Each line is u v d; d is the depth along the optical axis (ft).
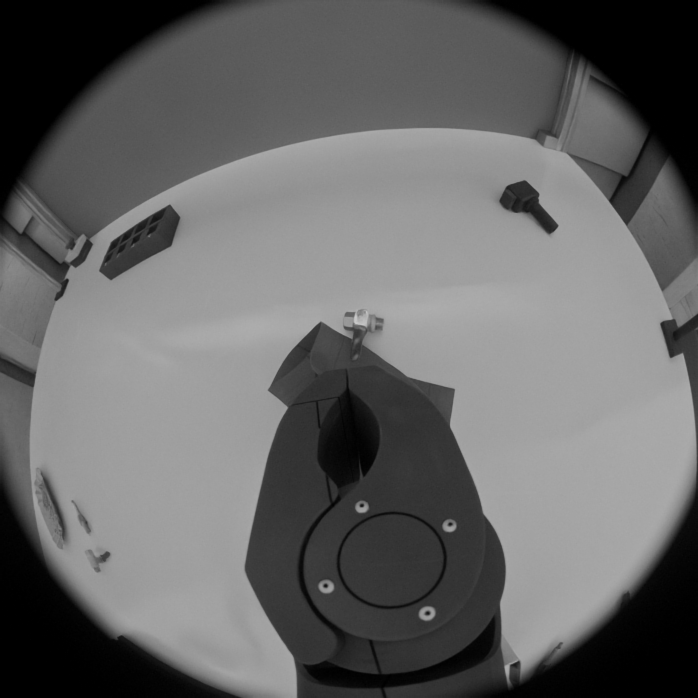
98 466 0.837
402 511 0.195
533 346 0.793
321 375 0.435
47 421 0.996
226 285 1.062
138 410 0.910
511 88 0.939
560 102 0.871
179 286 1.116
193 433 0.845
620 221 0.947
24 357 2.140
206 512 0.735
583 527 0.532
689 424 0.481
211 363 0.935
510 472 0.668
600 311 0.791
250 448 0.803
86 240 1.521
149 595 0.585
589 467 0.609
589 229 0.943
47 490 0.750
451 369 0.810
